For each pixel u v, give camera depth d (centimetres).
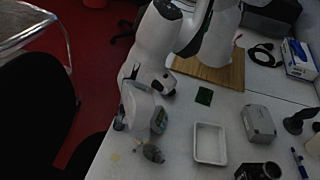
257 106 77.6
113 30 250.5
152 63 49.6
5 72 54.4
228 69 96.6
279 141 76.3
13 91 54.1
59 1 265.9
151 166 59.9
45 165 71.1
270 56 112.9
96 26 248.3
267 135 70.6
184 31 55.6
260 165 58.1
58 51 207.8
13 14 110.3
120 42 238.6
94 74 198.4
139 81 51.5
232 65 99.3
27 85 58.1
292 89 98.7
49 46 209.6
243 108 78.9
